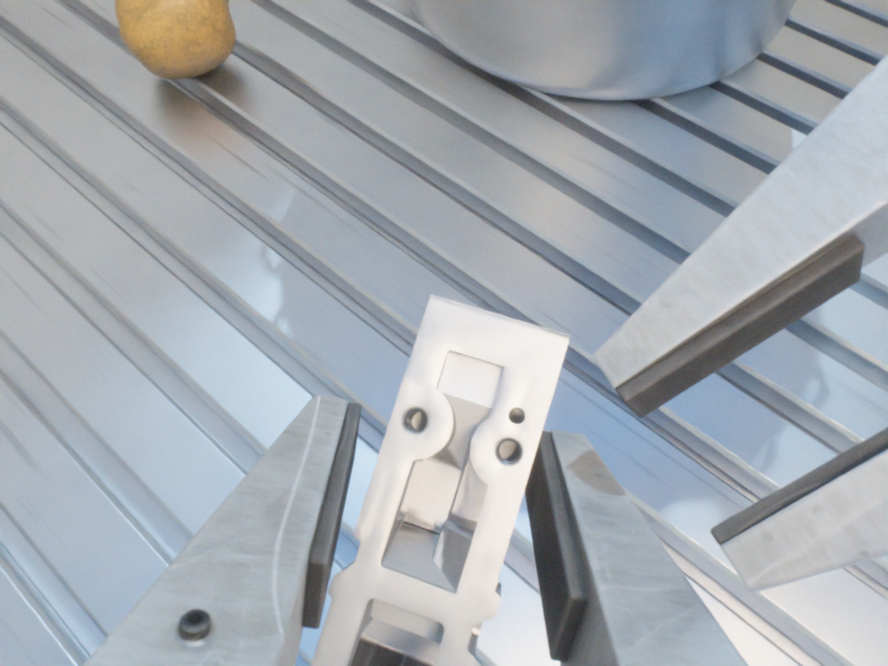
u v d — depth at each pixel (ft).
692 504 0.725
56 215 0.928
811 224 0.255
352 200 0.974
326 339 0.828
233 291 0.865
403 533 0.291
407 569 0.269
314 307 0.853
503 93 1.065
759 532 0.236
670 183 1.003
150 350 0.864
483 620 0.259
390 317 0.858
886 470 0.222
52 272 0.926
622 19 0.907
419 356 0.278
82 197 0.945
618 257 0.898
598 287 0.905
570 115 1.049
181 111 1.038
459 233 0.917
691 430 0.774
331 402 0.327
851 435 0.771
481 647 0.651
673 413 0.781
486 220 0.981
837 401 0.790
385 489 0.271
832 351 0.854
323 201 0.945
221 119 1.086
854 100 0.260
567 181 0.981
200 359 0.812
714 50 0.975
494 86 1.074
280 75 1.113
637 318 0.280
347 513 0.717
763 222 0.265
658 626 0.224
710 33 0.944
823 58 1.117
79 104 1.044
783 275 0.258
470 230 0.920
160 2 0.947
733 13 0.929
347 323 0.841
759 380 0.810
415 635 0.336
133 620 0.194
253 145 1.001
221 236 0.911
